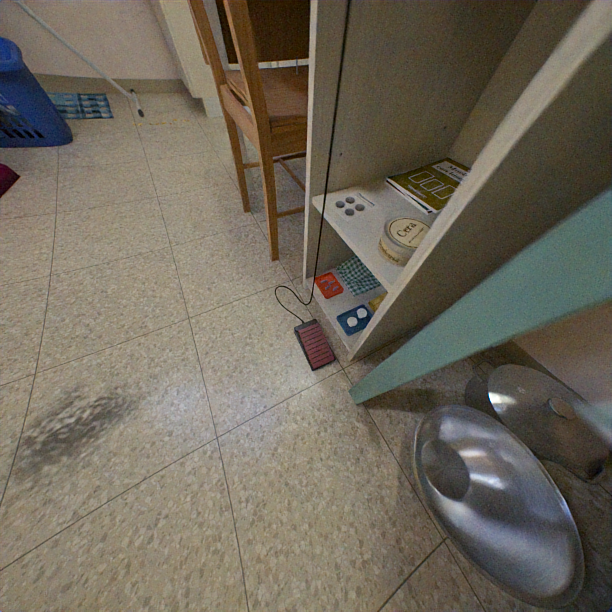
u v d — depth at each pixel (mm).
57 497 500
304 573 446
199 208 1063
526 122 158
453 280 439
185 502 492
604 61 146
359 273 771
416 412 602
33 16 1339
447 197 477
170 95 1814
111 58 1636
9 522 486
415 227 379
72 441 549
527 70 448
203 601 430
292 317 751
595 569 483
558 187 284
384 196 505
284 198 1136
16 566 458
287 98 598
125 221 988
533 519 451
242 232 981
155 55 1693
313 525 478
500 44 445
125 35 1599
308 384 632
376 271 382
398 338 721
